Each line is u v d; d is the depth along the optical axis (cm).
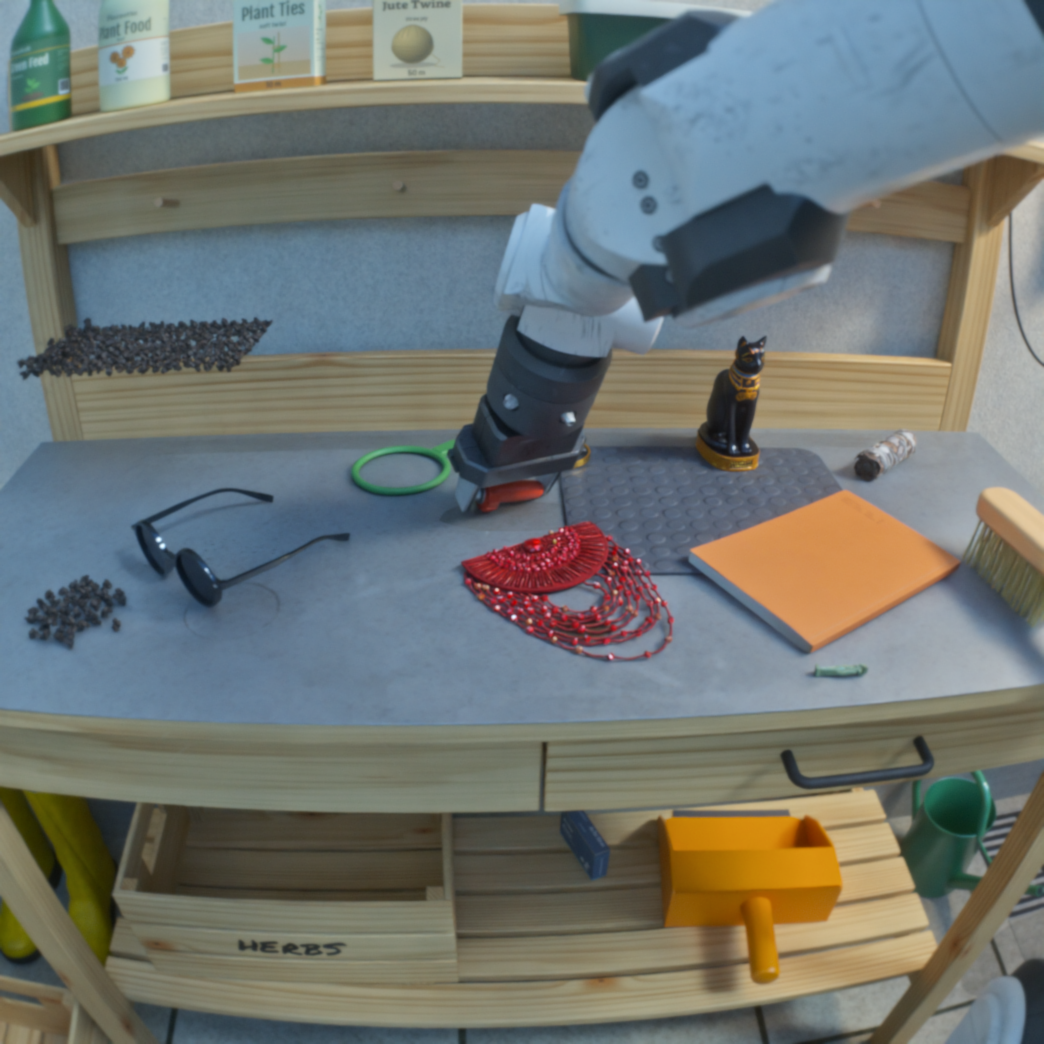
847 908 108.2
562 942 105.9
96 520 81.4
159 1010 111.9
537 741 60.2
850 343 101.7
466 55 80.1
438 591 72.2
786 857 107.4
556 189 87.7
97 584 70.8
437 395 97.3
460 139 88.2
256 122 85.6
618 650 65.8
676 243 34.5
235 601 70.4
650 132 35.6
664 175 35.9
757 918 100.3
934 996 94.0
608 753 64.7
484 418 73.7
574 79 77.1
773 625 68.0
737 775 66.9
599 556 75.2
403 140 87.9
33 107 68.7
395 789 66.1
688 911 105.4
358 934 93.2
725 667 64.0
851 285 97.9
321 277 95.2
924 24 22.8
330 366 94.9
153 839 117.9
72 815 117.2
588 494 85.9
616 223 38.2
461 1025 95.3
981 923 84.3
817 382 98.3
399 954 95.3
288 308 96.8
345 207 87.6
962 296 93.6
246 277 94.6
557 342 64.3
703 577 74.3
